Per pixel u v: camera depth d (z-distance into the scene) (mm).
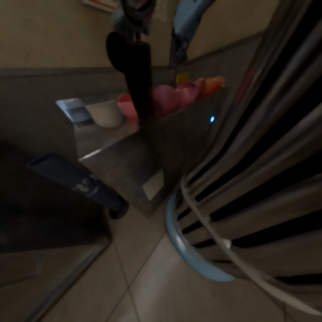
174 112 286
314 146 62
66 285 434
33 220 293
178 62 291
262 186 109
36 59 371
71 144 581
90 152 155
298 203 78
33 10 325
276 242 95
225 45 610
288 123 78
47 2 336
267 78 74
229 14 538
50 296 418
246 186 109
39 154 497
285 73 62
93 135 236
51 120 473
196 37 688
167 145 346
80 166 681
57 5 352
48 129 480
